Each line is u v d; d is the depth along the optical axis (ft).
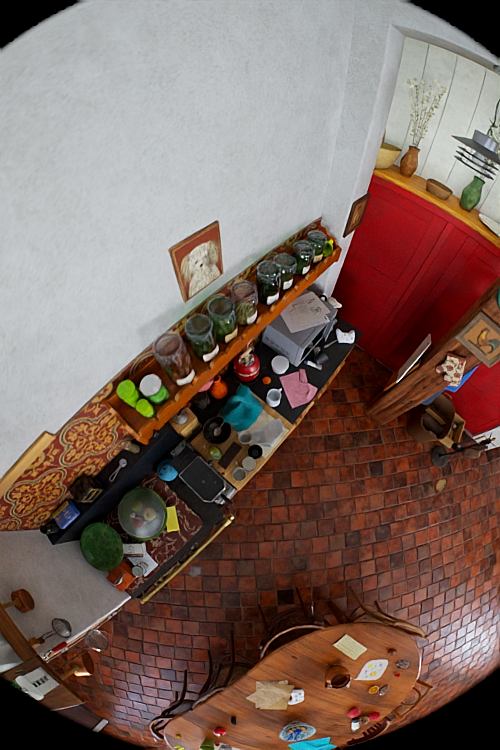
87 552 3.612
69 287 1.833
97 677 3.625
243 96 1.681
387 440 7.767
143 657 4.408
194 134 1.713
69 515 3.340
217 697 2.571
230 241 3.126
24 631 1.275
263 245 3.769
